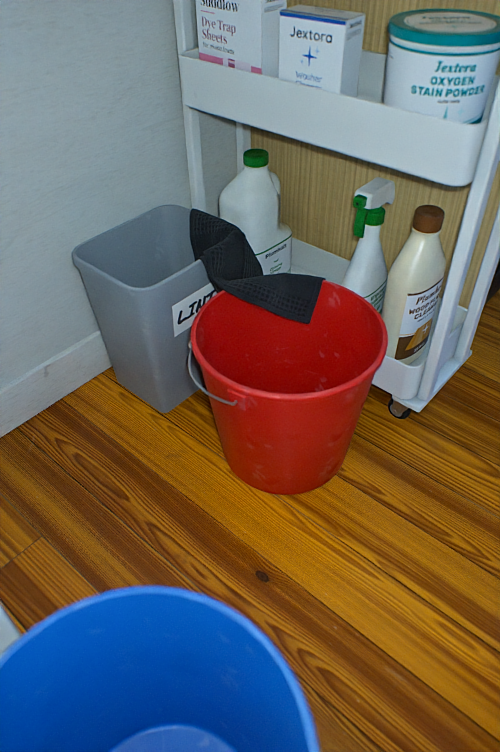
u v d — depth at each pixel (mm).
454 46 607
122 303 823
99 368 1041
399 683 658
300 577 755
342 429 759
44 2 701
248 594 739
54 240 862
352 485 862
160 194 982
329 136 722
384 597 733
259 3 715
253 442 759
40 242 845
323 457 788
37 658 470
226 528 810
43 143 781
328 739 618
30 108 746
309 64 719
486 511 825
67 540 800
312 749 396
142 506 839
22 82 723
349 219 1033
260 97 761
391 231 987
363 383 707
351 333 842
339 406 706
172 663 550
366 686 656
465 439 925
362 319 811
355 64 715
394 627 705
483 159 633
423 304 852
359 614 718
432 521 814
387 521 815
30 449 922
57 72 752
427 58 625
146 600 487
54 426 958
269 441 743
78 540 799
